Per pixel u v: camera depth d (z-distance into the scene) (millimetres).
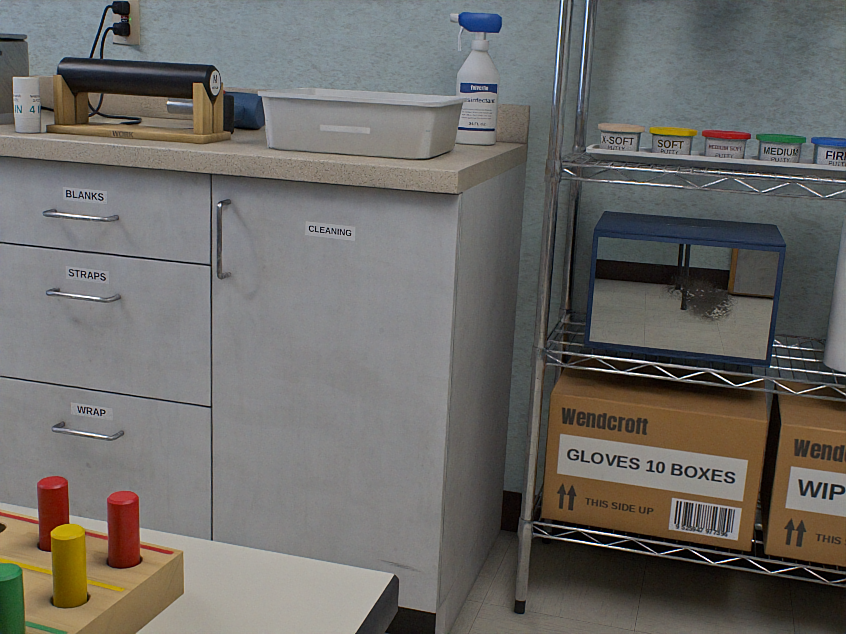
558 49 1850
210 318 1900
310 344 1856
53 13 2510
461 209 1747
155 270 1907
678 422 1969
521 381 2395
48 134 1956
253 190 1820
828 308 2177
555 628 2072
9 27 2550
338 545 1931
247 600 677
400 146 1814
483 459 2178
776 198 2157
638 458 2006
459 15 2114
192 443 1968
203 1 2400
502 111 2248
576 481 2051
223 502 1978
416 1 2268
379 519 1896
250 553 739
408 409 1832
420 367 1808
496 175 1984
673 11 2131
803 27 2072
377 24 2302
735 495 1970
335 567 725
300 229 1812
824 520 1935
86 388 2015
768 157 1912
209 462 1967
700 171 1919
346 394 1858
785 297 2196
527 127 2242
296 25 2353
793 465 1928
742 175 1901
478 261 1915
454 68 2278
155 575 646
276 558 733
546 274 1946
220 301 1885
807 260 2167
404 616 2007
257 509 1961
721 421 1946
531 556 2364
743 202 2176
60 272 1963
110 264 1930
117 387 1986
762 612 2170
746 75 2120
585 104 2183
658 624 2105
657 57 2159
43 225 1951
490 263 2022
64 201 1927
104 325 1963
